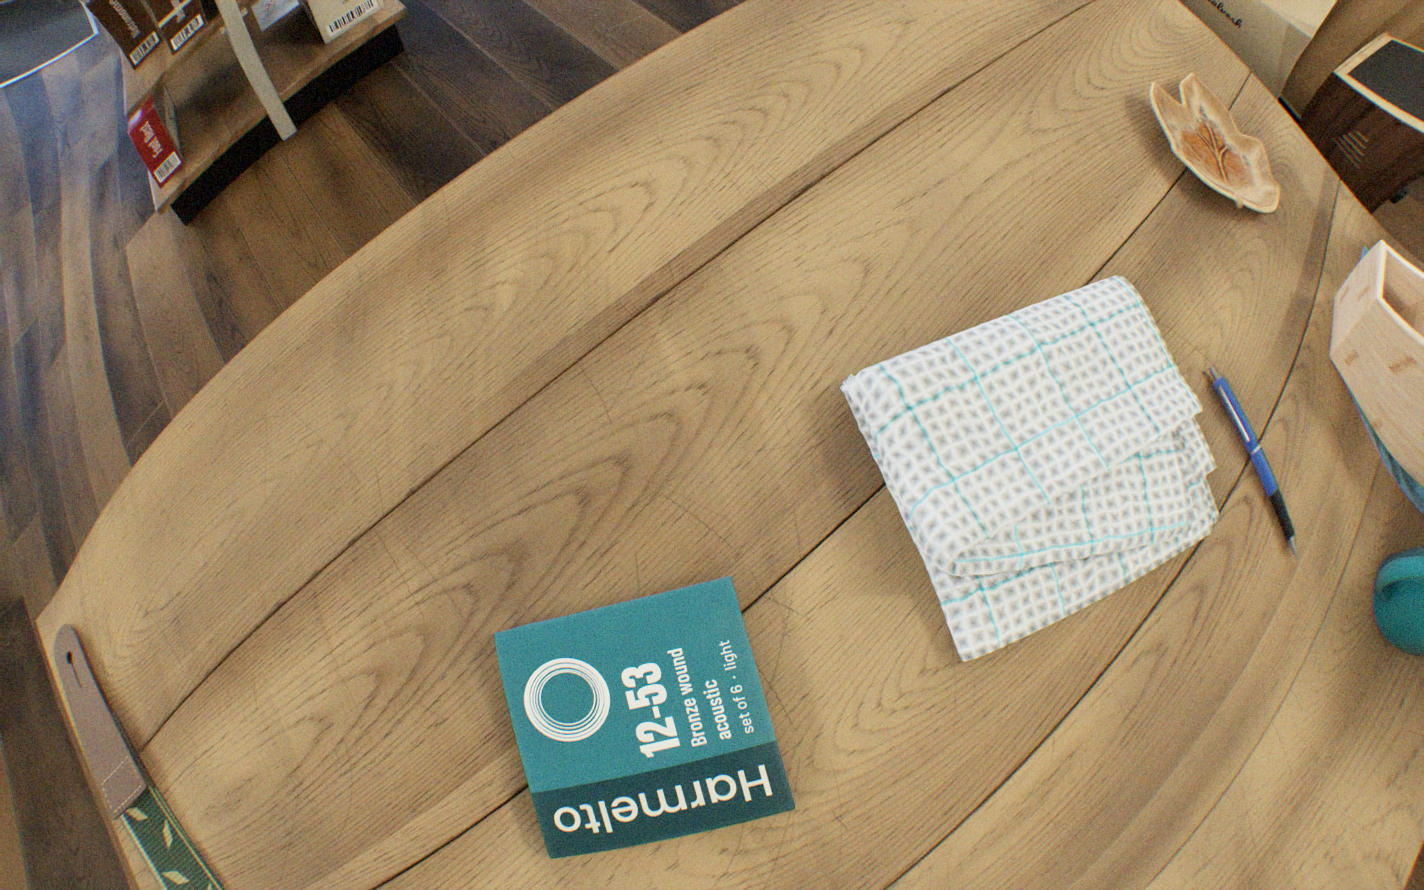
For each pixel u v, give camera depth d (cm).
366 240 141.3
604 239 45.0
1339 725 31.4
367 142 150.7
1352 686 32.3
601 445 40.6
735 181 46.3
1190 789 32.1
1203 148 46.9
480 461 40.4
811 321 42.8
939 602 37.3
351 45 146.8
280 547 38.9
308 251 141.2
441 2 167.2
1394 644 32.5
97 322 139.5
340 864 32.3
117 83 181.5
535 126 48.4
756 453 40.3
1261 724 32.8
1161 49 52.2
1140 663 35.5
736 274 44.0
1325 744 31.1
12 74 192.9
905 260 44.1
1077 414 38.2
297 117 151.9
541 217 45.7
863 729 35.2
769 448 40.3
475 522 39.3
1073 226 45.0
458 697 36.1
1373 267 34.0
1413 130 96.4
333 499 39.8
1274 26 106.9
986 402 38.5
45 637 35.6
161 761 33.3
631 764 33.8
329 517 39.5
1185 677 34.9
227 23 112.3
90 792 98.0
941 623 36.9
